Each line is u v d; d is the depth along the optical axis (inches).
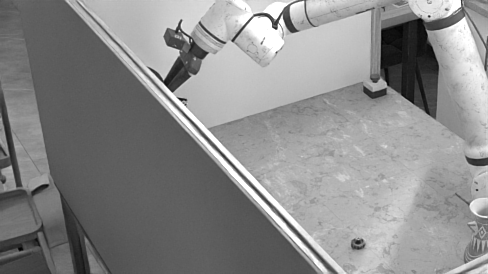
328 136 127.24
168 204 74.13
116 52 76.24
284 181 117.02
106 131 85.32
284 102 134.46
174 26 118.37
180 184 69.91
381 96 138.08
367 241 106.58
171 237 75.94
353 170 119.82
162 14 116.64
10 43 215.12
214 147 64.02
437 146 125.84
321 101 136.08
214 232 65.95
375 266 102.61
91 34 80.72
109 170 88.36
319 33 133.16
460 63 96.27
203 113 126.61
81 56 85.93
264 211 57.07
